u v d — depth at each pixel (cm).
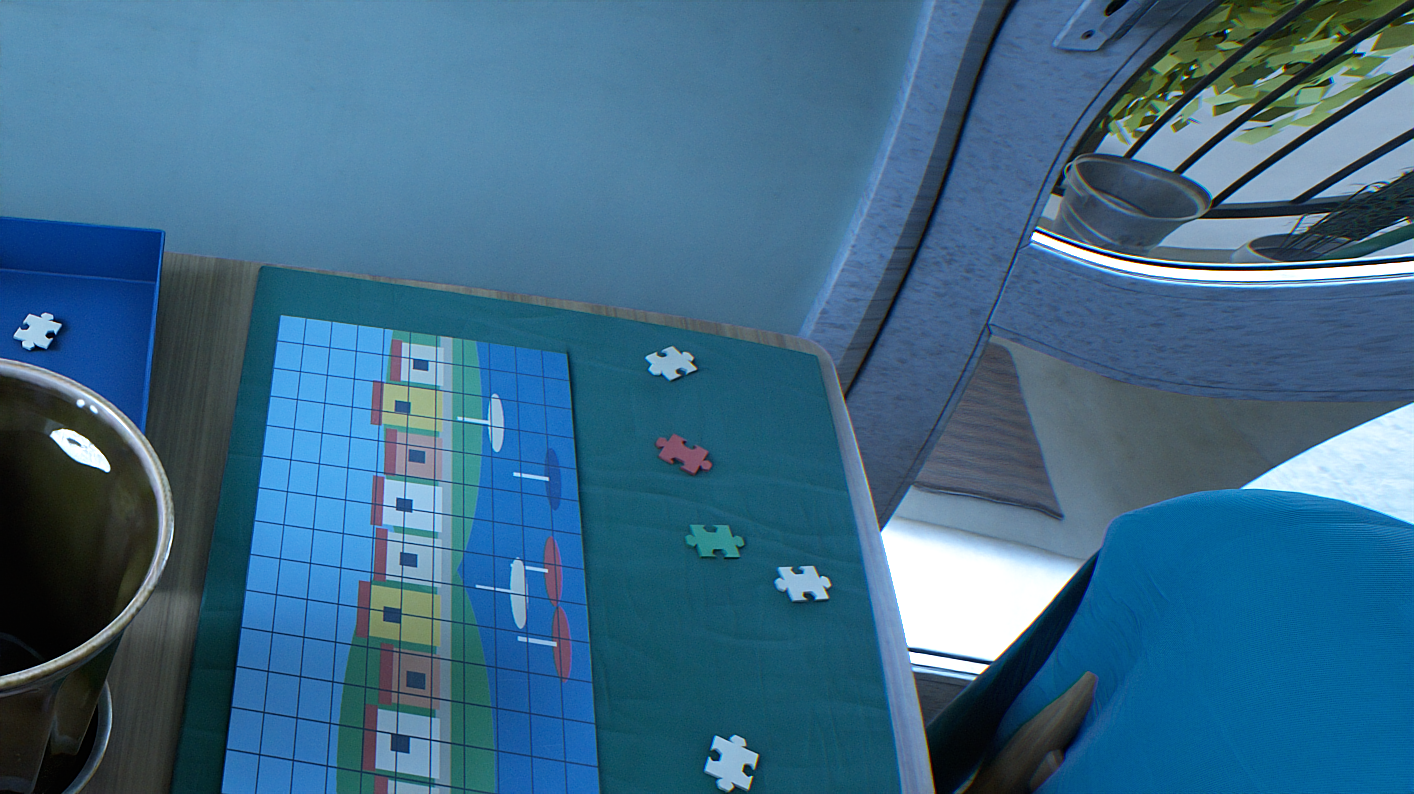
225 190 111.0
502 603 67.6
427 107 102.0
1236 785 53.8
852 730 63.3
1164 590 59.0
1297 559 54.0
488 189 106.7
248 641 65.9
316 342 79.4
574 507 71.6
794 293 108.4
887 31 86.8
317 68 101.1
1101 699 65.3
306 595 67.7
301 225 112.4
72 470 56.2
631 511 71.8
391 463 73.4
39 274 84.1
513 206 107.5
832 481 73.5
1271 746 52.9
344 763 61.7
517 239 109.9
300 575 68.5
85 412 55.0
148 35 101.3
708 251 107.2
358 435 74.7
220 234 114.5
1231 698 54.5
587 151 102.4
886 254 101.3
